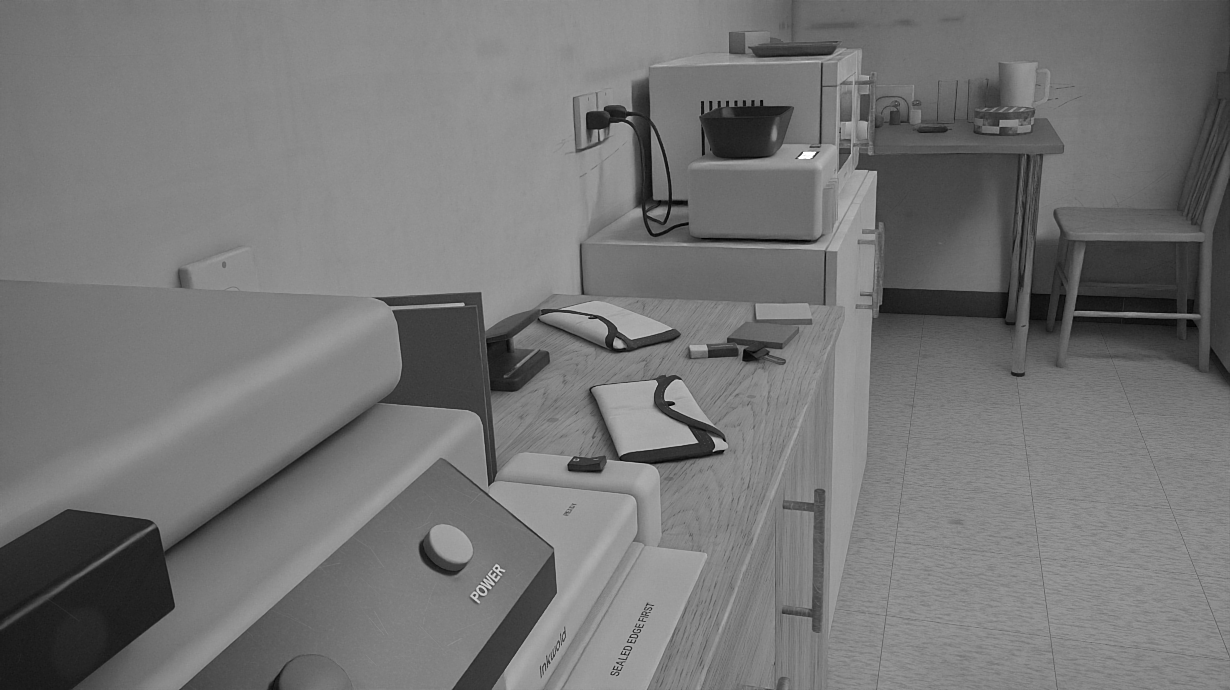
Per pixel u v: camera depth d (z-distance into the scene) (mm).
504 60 1418
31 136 701
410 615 299
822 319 1440
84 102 741
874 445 2833
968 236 3823
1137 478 2574
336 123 1044
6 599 206
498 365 1265
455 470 361
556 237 1643
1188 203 3328
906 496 2537
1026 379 3258
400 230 1177
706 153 1966
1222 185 3061
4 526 230
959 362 3435
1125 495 2492
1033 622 2010
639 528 793
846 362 1876
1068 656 1903
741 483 962
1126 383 3188
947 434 2881
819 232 1658
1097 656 1900
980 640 1962
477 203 1363
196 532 307
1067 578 2154
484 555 337
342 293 1071
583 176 1747
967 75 3651
